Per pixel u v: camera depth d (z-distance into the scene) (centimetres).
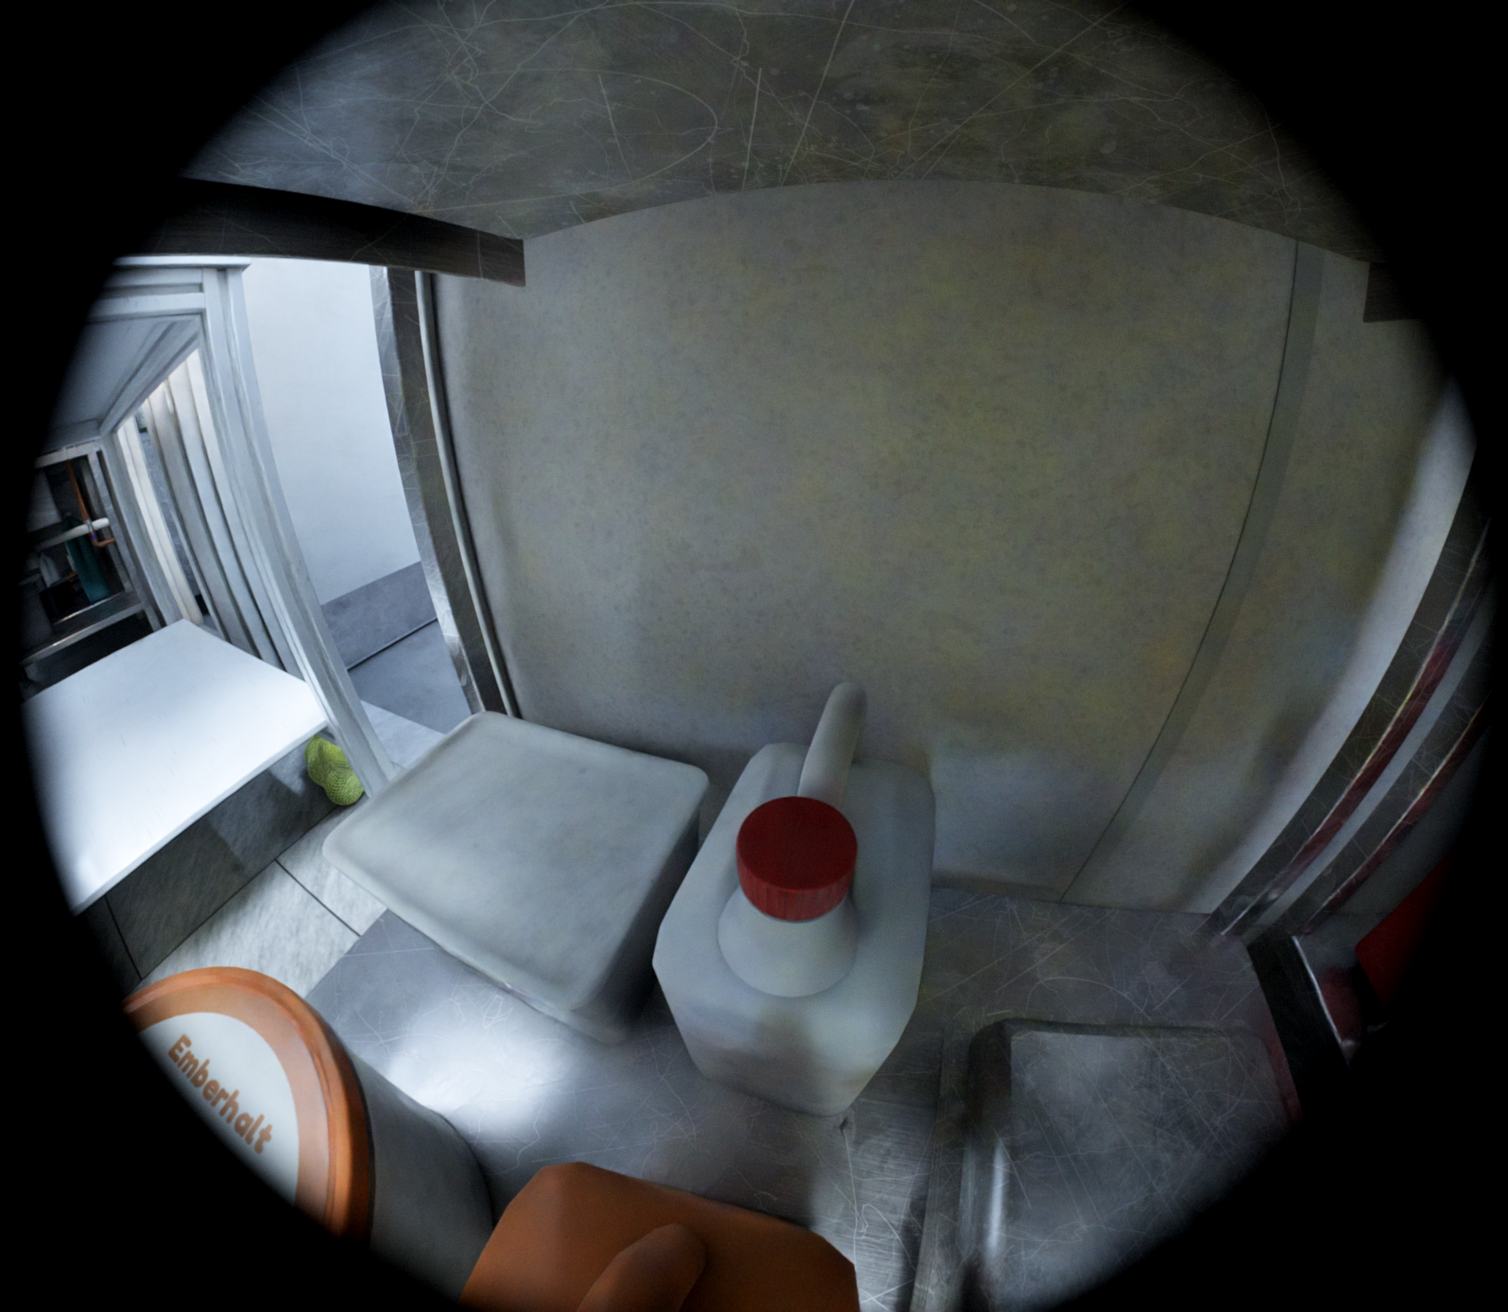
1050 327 24.7
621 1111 24.8
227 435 37.2
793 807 17.5
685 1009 19.4
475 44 5.8
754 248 27.6
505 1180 19.3
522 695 56.4
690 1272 6.7
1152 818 37.6
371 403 106.3
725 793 52.7
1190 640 29.9
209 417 68.3
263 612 89.8
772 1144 23.2
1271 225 9.8
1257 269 17.9
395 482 119.9
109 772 39.9
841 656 40.2
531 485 41.8
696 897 20.9
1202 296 20.2
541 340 34.9
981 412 28.5
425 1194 12.7
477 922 24.2
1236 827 34.9
